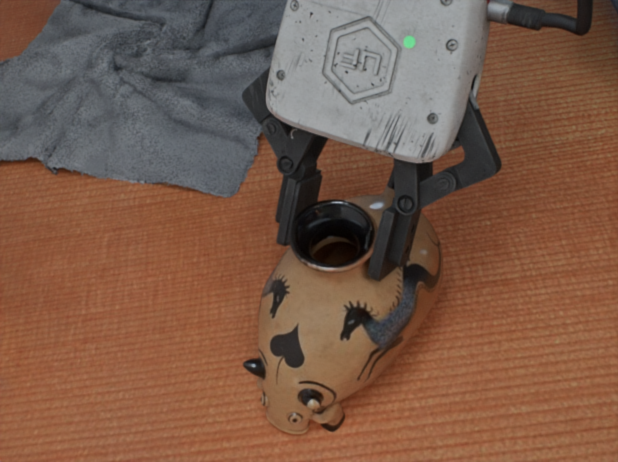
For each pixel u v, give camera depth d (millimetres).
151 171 647
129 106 688
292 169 440
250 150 651
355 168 626
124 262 598
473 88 405
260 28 734
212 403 511
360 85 394
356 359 448
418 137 387
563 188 582
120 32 751
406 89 384
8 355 559
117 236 616
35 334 567
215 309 558
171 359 537
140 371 535
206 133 671
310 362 449
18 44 804
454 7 367
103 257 605
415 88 382
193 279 578
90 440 507
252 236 596
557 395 481
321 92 403
